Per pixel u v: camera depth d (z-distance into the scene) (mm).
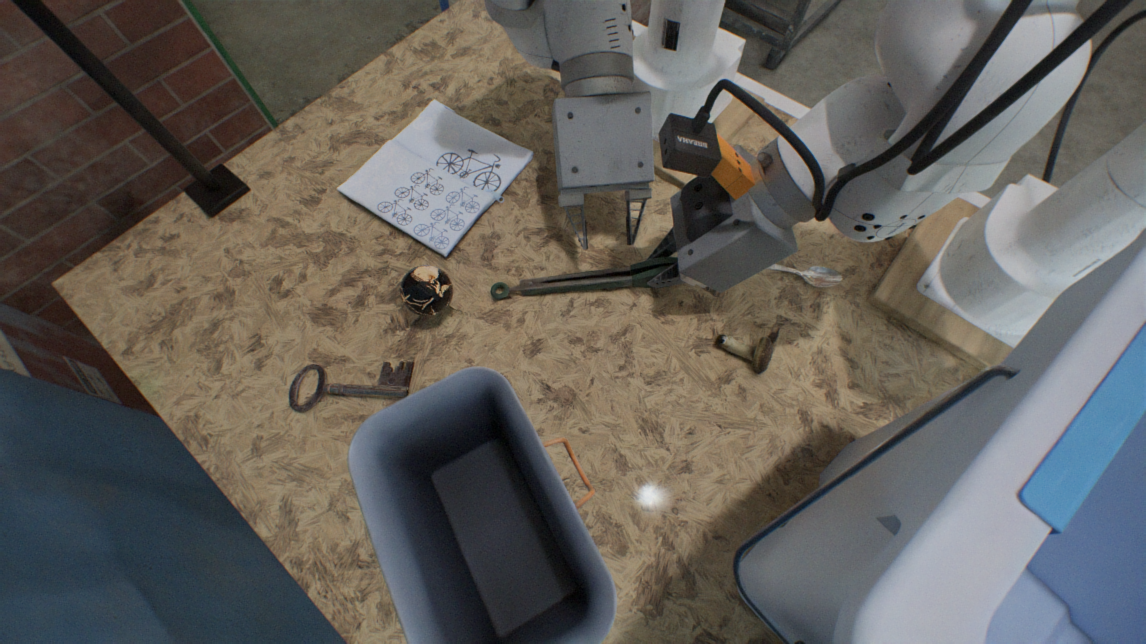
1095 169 404
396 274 588
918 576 144
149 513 641
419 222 599
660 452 492
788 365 527
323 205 635
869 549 237
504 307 565
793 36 1722
